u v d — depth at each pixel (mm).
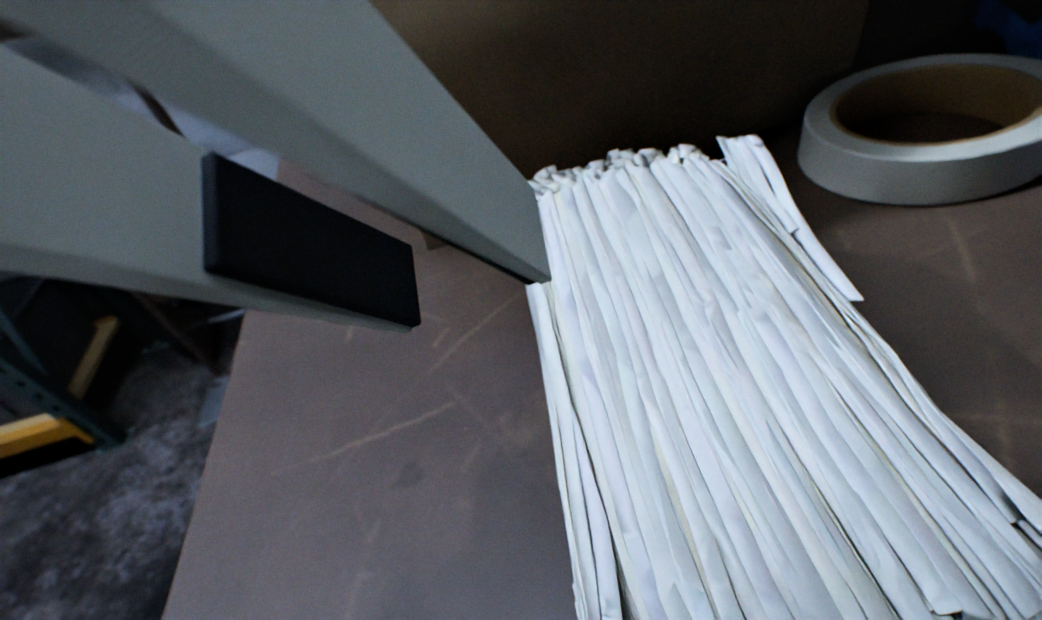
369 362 292
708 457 152
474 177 58
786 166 332
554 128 324
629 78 317
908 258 262
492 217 60
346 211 415
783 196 214
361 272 74
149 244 53
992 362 218
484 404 255
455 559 206
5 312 1420
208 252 57
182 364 1811
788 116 361
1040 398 205
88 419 1520
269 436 271
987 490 138
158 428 1624
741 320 178
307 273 66
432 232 56
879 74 328
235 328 1889
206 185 59
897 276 255
